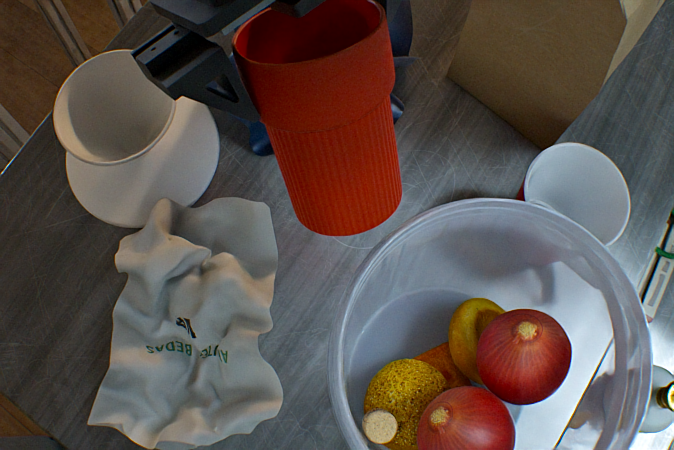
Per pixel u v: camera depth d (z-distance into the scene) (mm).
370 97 311
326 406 521
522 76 540
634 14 411
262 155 576
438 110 607
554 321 439
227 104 305
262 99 311
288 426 515
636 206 583
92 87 522
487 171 589
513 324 426
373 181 349
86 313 538
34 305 538
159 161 571
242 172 582
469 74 589
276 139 337
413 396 470
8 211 564
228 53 621
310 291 551
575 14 440
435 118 605
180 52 299
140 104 547
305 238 565
